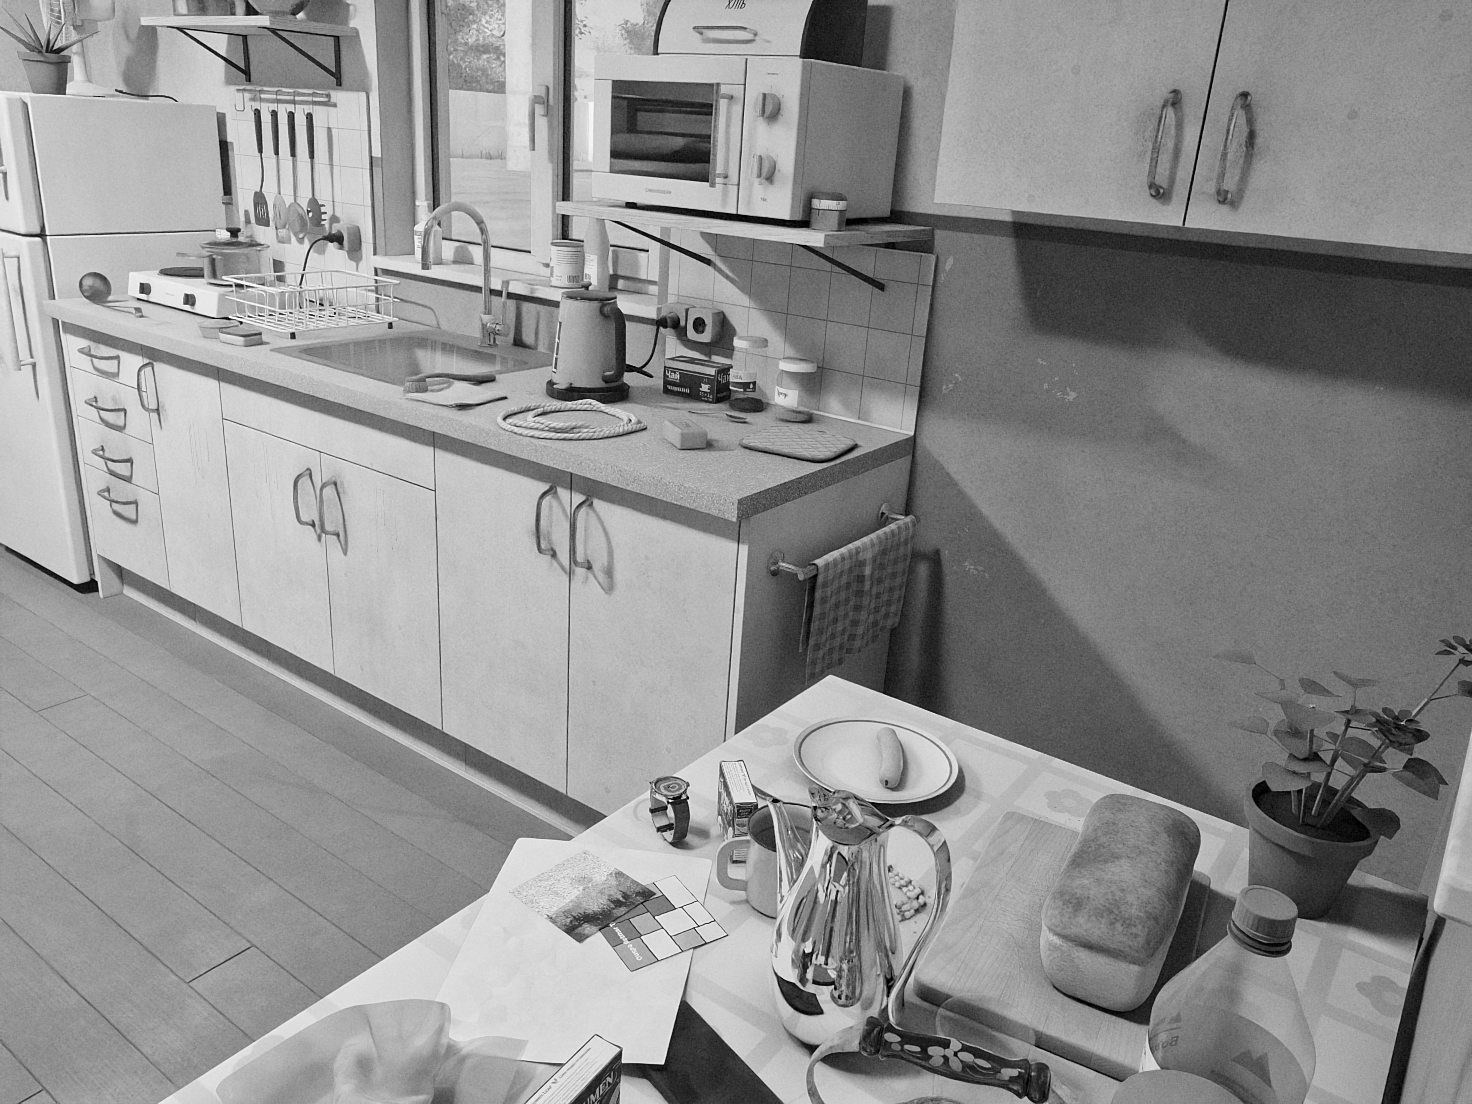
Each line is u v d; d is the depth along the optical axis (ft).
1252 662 3.814
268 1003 6.380
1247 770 6.756
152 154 10.807
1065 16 5.361
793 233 6.204
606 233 8.788
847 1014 2.956
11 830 7.714
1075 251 6.615
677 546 6.485
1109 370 6.665
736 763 4.015
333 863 7.595
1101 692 7.194
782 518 6.396
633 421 7.241
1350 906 3.838
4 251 10.383
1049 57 5.450
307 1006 6.378
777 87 6.098
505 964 3.319
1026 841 3.965
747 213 6.409
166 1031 6.143
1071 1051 3.091
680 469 6.421
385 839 7.880
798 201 6.279
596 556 6.906
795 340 7.884
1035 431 7.034
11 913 6.942
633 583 6.771
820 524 6.779
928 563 7.725
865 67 7.118
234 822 7.957
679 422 6.960
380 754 8.914
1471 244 4.635
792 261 7.742
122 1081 5.814
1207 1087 1.827
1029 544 7.242
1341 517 6.111
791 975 2.988
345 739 9.093
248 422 8.897
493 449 7.233
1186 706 6.883
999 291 6.952
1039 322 6.849
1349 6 4.686
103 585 11.289
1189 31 5.062
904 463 7.511
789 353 7.940
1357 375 5.900
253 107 10.945
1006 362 7.038
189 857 7.560
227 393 8.978
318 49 10.215
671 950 3.414
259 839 7.791
